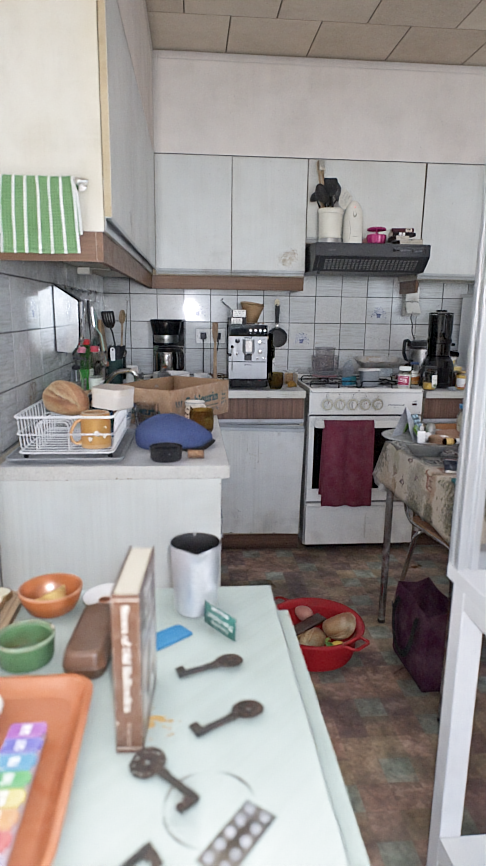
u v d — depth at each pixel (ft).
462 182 10.108
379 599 8.019
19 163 4.375
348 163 9.911
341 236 10.156
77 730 2.395
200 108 9.534
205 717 2.588
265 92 9.567
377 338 11.652
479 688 6.681
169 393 6.400
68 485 4.926
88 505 4.978
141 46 7.319
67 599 3.327
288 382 10.290
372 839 4.749
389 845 4.697
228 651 3.091
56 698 2.680
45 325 6.641
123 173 5.281
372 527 10.360
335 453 9.749
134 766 2.277
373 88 9.694
